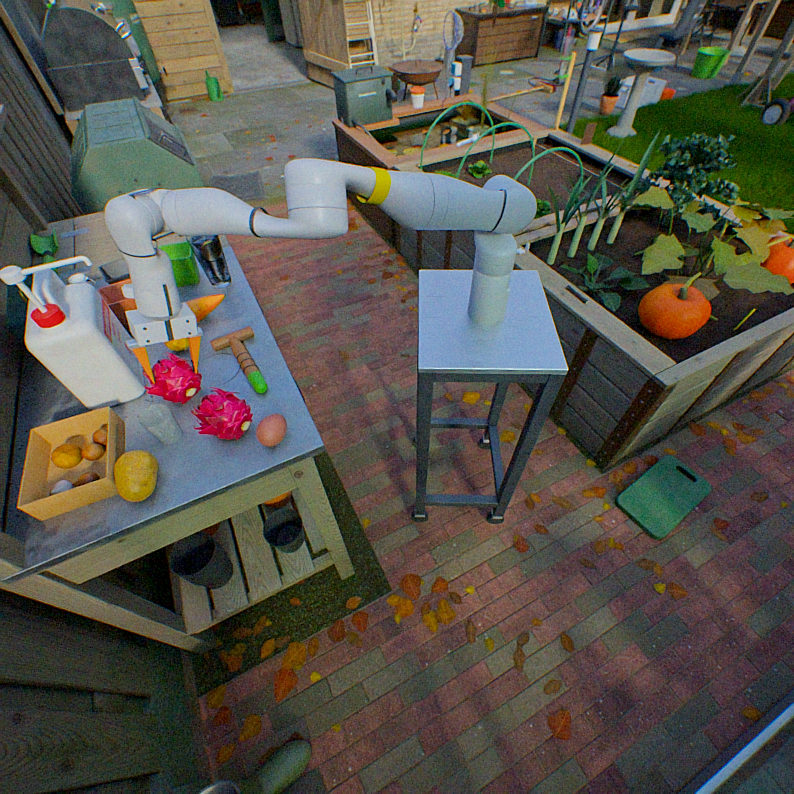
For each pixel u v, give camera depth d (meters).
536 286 1.136
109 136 1.722
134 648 1.144
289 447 0.861
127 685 1.048
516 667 1.364
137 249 0.673
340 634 1.434
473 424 1.742
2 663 0.731
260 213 0.639
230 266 1.290
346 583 1.544
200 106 5.166
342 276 2.795
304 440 0.871
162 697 1.192
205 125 4.727
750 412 2.015
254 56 6.773
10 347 1.012
